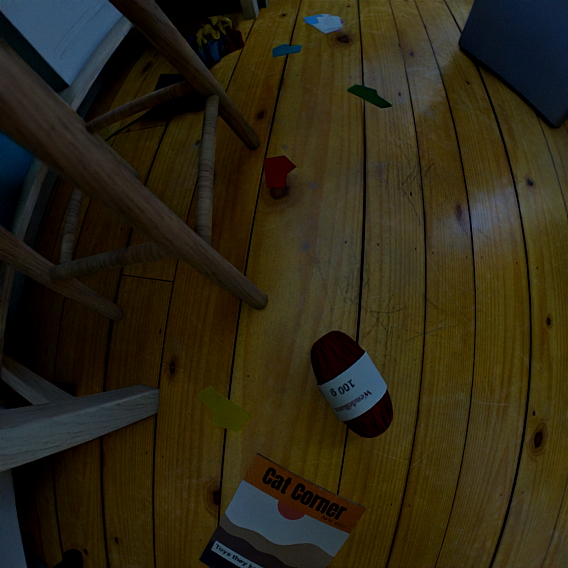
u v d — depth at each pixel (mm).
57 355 425
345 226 408
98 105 592
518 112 423
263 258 413
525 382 317
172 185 469
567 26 219
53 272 240
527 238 365
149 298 423
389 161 425
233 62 538
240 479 342
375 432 279
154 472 355
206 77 269
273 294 398
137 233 456
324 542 300
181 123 507
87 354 416
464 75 459
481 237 377
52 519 341
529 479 276
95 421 238
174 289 420
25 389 230
